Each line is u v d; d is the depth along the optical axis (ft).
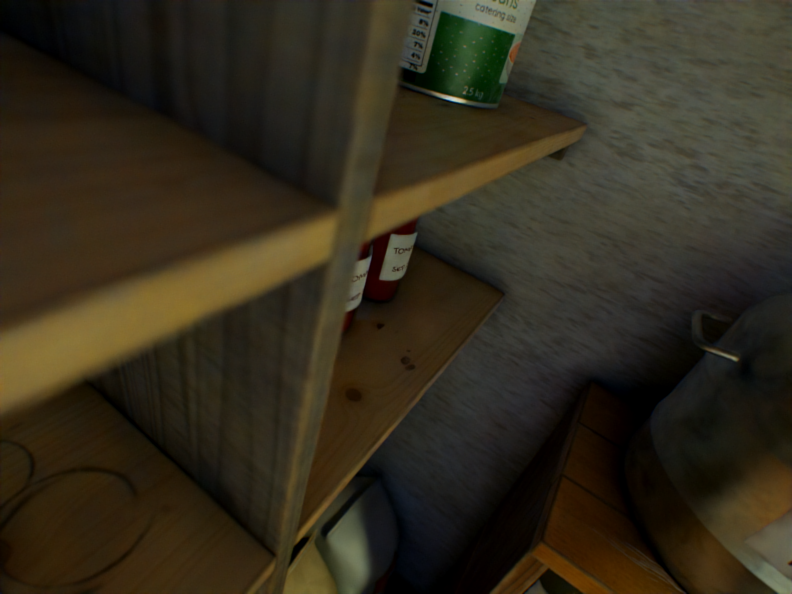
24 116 0.479
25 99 0.518
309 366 0.648
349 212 0.510
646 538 1.498
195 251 0.353
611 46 1.688
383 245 1.759
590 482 1.664
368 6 0.387
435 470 3.239
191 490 1.077
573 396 2.374
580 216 1.992
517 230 2.178
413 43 1.261
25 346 0.263
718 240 1.746
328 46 0.424
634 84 1.695
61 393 1.199
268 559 0.995
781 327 1.214
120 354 0.327
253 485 0.924
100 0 0.578
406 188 0.613
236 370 0.770
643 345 2.067
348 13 0.400
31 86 0.557
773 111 1.516
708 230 1.751
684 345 1.969
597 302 2.104
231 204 0.435
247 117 0.518
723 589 1.279
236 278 0.397
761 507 1.170
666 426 1.513
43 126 0.471
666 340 2.002
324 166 0.484
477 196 2.222
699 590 1.335
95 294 0.288
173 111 0.587
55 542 0.919
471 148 0.901
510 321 2.403
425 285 2.172
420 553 3.779
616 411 2.052
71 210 0.356
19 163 0.395
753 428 1.188
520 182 2.078
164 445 1.126
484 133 1.068
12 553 0.886
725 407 1.276
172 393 0.965
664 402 1.640
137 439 1.148
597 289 2.080
